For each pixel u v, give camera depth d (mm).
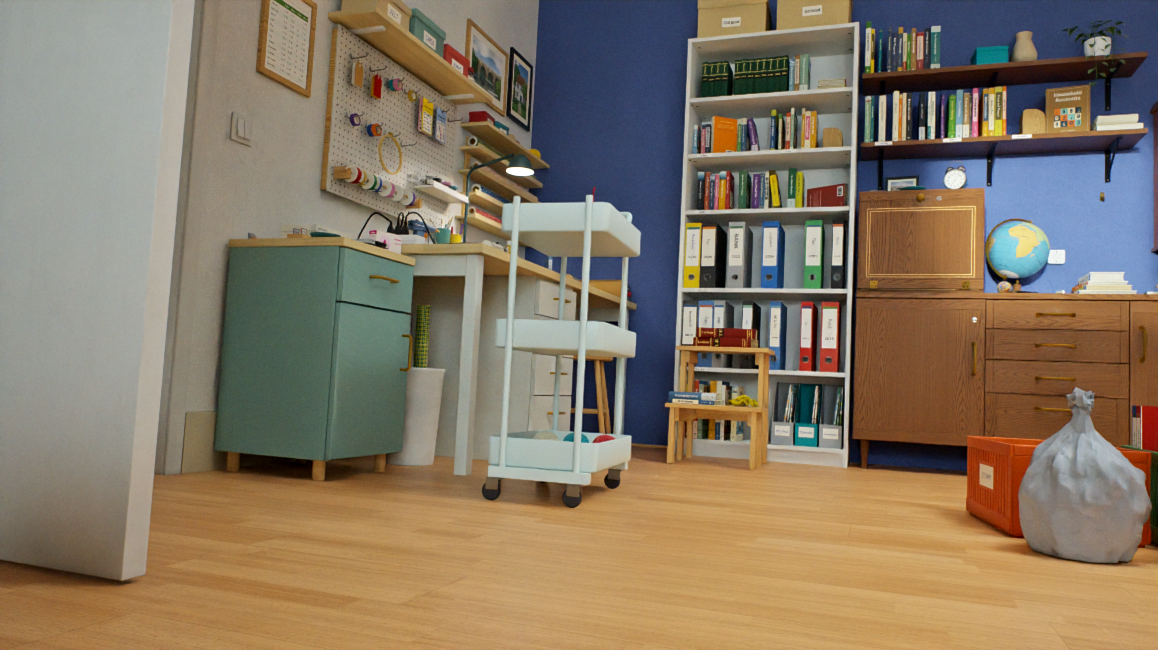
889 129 3969
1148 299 3216
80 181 1219
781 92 3840
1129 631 1155
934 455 3780
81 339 1191
